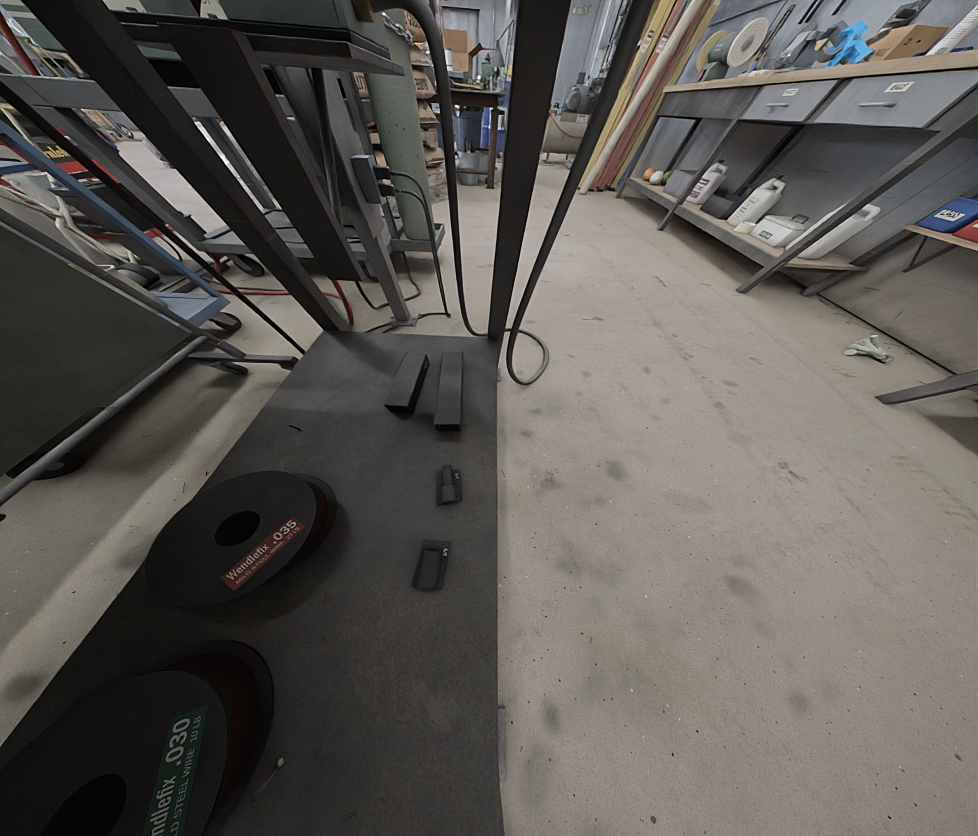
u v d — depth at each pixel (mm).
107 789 205
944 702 432
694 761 379
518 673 429
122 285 480
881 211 1252
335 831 206
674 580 527
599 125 272
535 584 510
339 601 300
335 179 464
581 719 400
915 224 1035
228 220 383
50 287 405
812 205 1521
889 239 1160
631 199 2926
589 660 443
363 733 239
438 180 2361
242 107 293
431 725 244
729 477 687
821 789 369
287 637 278
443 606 302
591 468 683
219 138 1125
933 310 1090
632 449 729
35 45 3764
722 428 796
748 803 358
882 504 659
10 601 455
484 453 437
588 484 653
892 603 520
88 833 186
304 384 519
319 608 295
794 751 390
